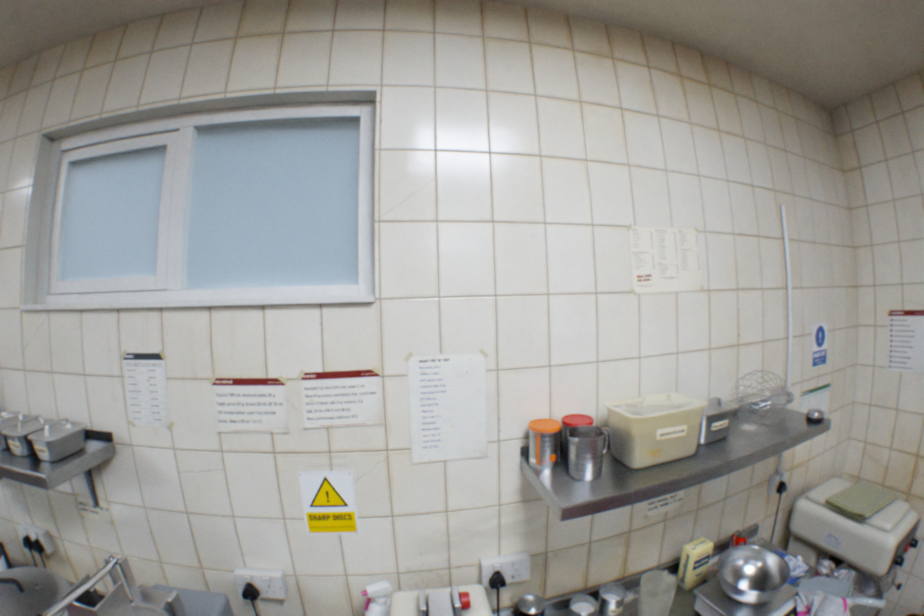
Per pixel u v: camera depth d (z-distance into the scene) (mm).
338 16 905
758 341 1135
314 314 884
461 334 946
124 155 868
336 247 985
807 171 1232
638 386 1035
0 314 686
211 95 840
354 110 969
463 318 948
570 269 1003
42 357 724
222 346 840
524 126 991
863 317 1258
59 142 786
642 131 1063
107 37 763
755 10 842
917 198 924
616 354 1023
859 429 1226
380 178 920
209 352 833
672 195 1075
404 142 932
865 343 1243
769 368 1146
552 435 877
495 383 959
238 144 939
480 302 957
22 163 706
